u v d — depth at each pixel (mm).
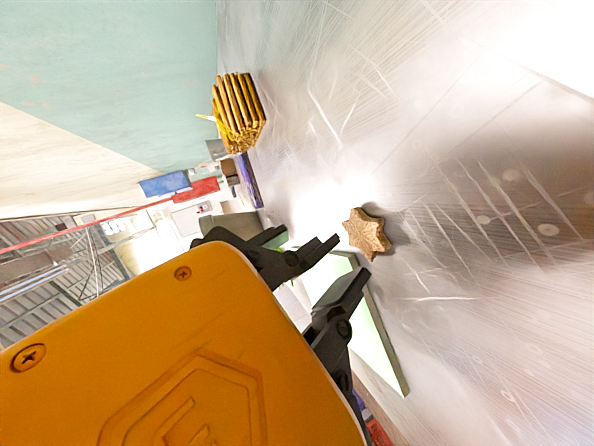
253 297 69
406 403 221
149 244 6814
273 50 202
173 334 53
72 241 5325
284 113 231
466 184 91
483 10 67
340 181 180
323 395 61
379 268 175
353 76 125
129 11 296
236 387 54
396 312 176
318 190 225
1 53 295
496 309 99
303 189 263
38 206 1235
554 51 58
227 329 60
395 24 93
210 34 385
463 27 73
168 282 61
